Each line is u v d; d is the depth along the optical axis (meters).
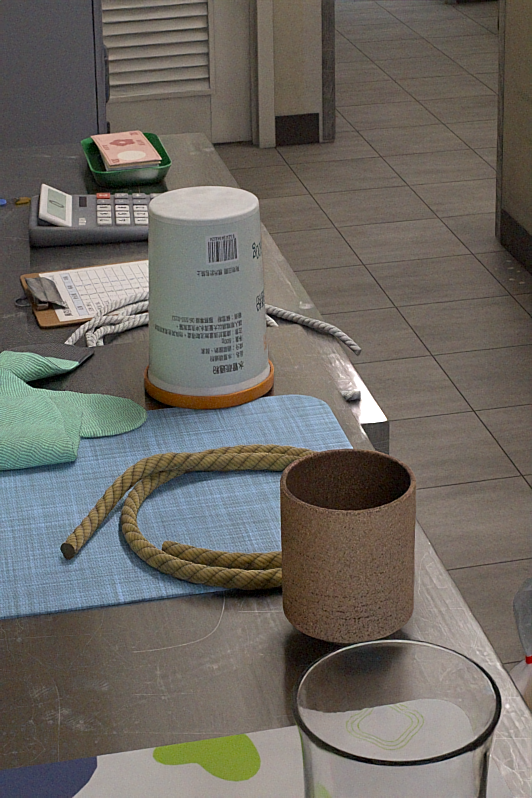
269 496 1.165
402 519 0.966
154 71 5.343
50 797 0.869
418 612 1.028
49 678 0.973
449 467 3.361
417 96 5.943
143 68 5.318
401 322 4.050
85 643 1.006
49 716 0.939
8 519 1.143
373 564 0.962
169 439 1.249
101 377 1.358
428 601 1.040
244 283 1.282
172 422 1.275
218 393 1.292
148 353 1.400
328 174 5.132
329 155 5.312
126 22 5.278
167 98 5.356
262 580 1.050
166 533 1.121
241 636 1.009
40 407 1.257
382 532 0.958
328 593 0.968
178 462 1.177
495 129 5.544
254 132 5.429
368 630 0.975
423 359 3.848
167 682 0.967
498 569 2.999
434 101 5.878
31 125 3.170
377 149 5.361
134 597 1.049
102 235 2.023
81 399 1.311
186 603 1.045
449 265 4.395
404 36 6.801
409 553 0.981
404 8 7.293
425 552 1.094
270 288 1.879
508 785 0.873
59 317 1.807
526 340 3.934
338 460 1.023
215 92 5.383
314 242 4.579
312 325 1.768
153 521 1.136
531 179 4.268
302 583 0.976
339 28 6.958
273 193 4.975
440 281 4.292
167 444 1.242
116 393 1.330
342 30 6.923
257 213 1.288
